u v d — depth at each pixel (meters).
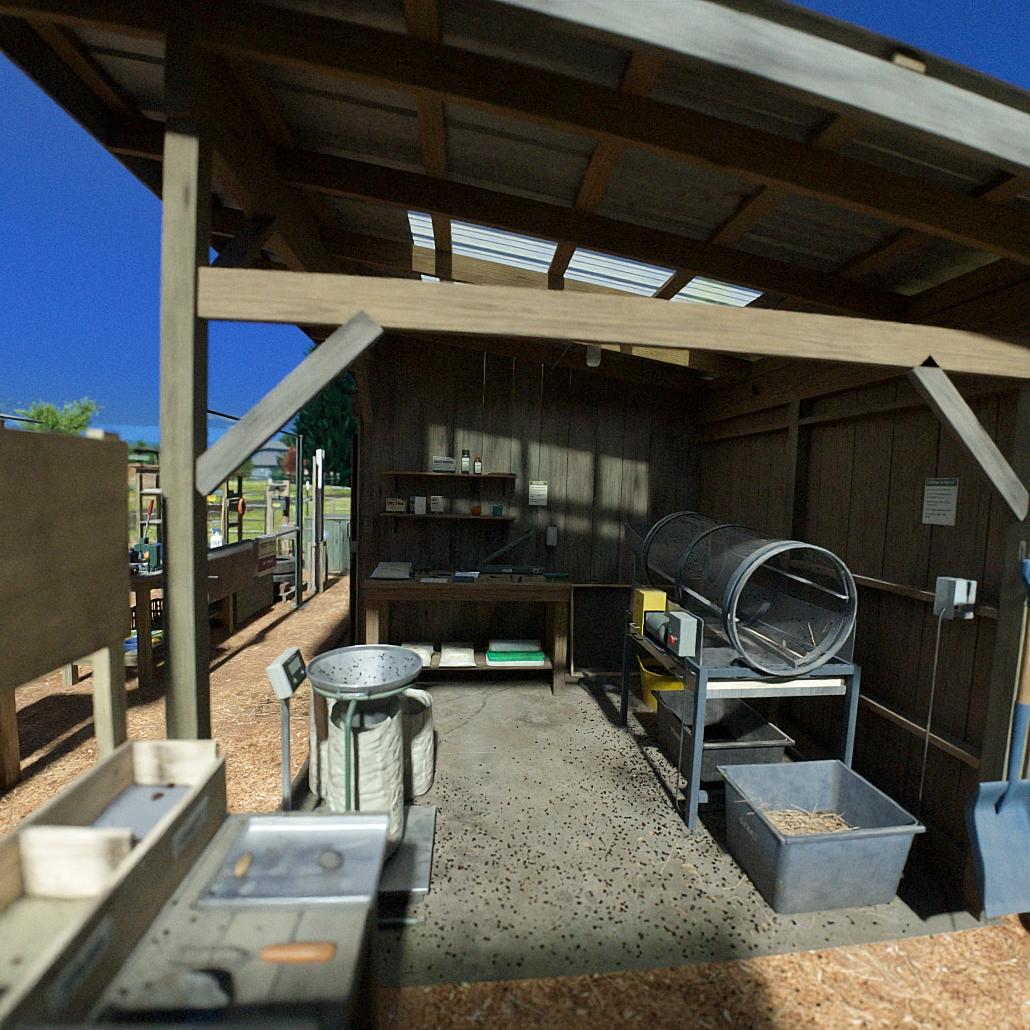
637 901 1.876
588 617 4.350
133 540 11.273
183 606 1.382
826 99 1.167
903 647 2.277
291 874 1.077
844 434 2.695
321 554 6.854
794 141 1.482
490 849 2.136
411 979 1.534
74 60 1.590
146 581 3.509
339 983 0.840
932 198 1.544
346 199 2.361
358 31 1.328
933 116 1.191
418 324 1.424
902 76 1.175
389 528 4.112
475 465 4.031
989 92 1.230
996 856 1.654
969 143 1.206
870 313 2.244
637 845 2.187
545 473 4.220
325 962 0.878
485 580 3.779
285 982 0.835
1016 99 1.236
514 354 4.027
